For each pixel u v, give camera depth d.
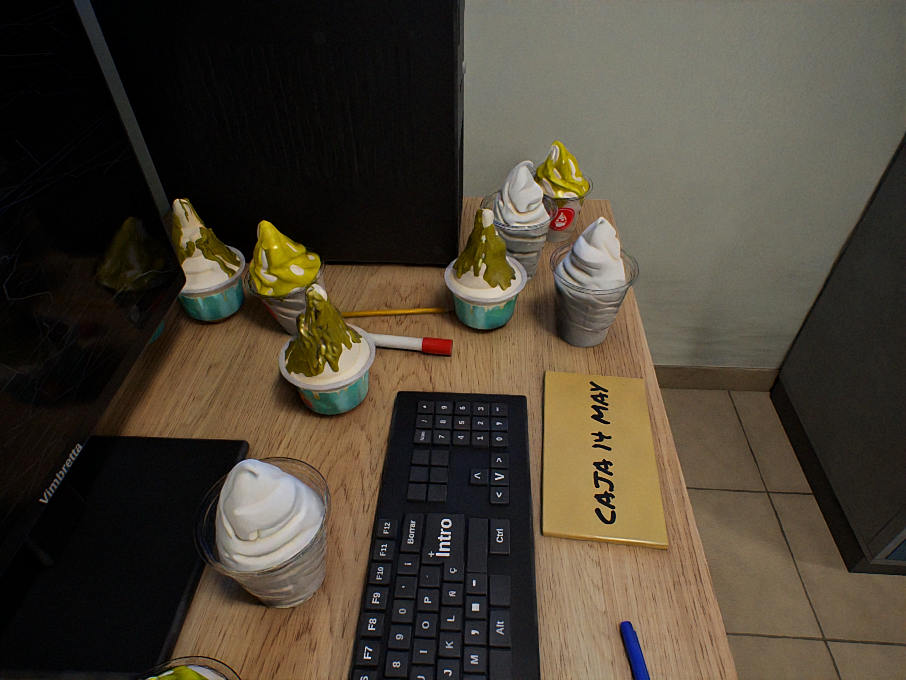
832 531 1.330
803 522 1.357
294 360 0.584
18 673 0.442
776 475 1.447
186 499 0.544
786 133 1.155
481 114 1.156
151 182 0.927
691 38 1.047
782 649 1.161
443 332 0.728
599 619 0.480
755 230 1.305
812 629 1.188
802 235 1.308
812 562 1.288
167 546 0.511
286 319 0.691
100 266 0.488
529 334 0.725
